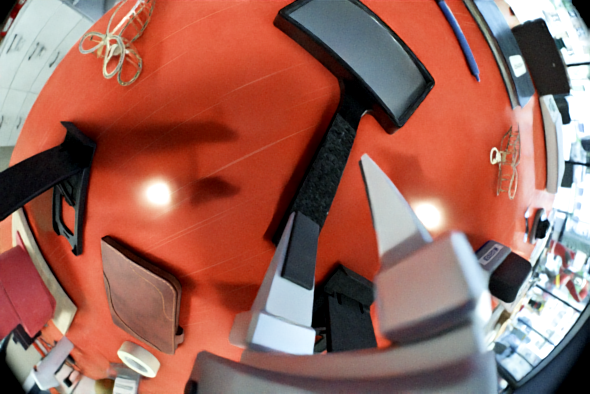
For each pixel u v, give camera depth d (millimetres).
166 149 105
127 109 96
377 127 117
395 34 94
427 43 110
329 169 112
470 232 146
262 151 112
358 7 91
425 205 131
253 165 113
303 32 90
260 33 99
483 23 100
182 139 105
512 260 104
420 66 100
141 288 104
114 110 94
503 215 154
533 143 153
